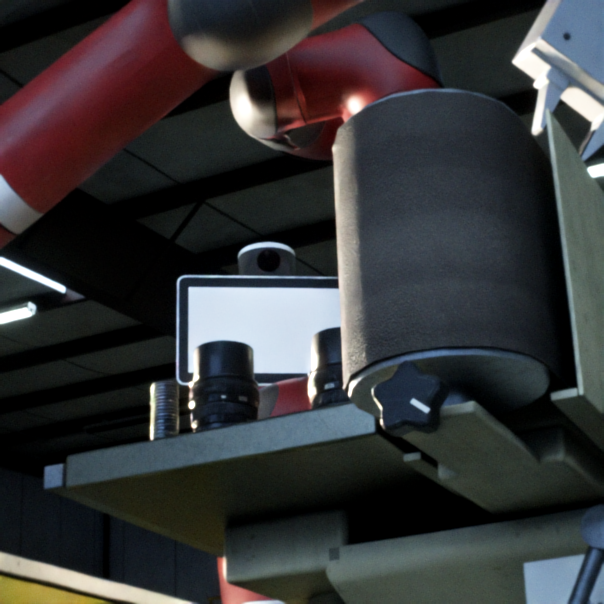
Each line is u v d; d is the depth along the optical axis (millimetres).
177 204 11468
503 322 710
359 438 819
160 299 12018
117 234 11580
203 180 11485
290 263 1947
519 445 763
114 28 1245
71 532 20749
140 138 10591
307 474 884
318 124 1595
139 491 910
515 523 890
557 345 754
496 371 723
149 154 10874
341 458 854
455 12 9091
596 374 770
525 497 860
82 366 16213
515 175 759
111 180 11270
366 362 720
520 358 711
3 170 1233
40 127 1231
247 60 1099
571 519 874
